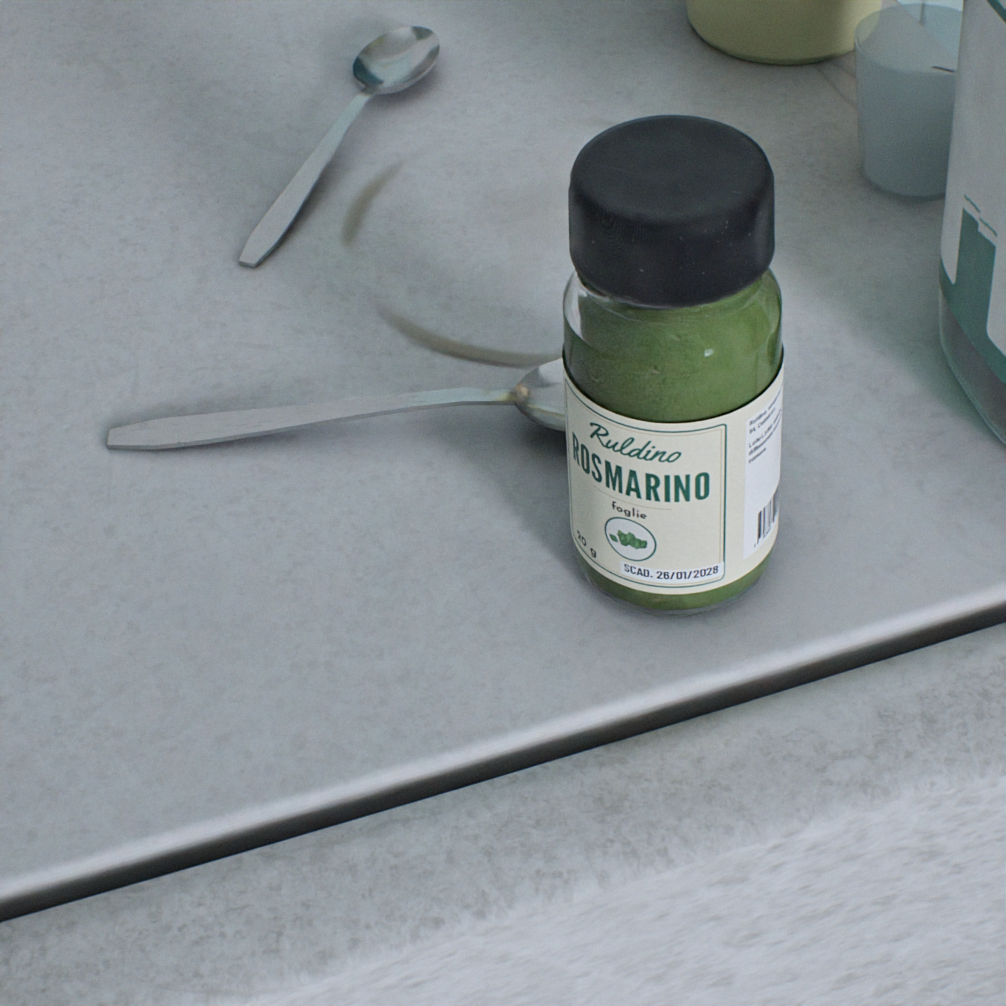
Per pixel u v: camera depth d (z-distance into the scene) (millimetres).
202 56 658
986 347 504
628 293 423
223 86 645
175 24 672
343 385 541
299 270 577
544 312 559
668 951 445
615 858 433
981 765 448
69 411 539
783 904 449
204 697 468
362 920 424
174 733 461
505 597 486
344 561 496
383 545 500
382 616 483
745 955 452
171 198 603
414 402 522
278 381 544
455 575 492
